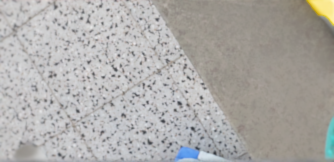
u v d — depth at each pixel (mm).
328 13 429
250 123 483
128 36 1344
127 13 1332
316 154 479
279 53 465
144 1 1319
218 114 1350
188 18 471
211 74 479
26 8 1371
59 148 1440
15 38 1393
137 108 1380
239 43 469
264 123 481
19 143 1457
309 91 468
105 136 1411
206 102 1348
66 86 1399
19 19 1380
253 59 470
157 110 1373
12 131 1453
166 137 1385
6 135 1458
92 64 1374
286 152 483
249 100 478
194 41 475
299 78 467
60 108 1415
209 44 473
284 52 464
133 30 1339
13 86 1423
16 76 1416
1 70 1419
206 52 475
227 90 480
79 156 1435
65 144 1435
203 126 1363
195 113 1359
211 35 471
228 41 470
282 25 460
